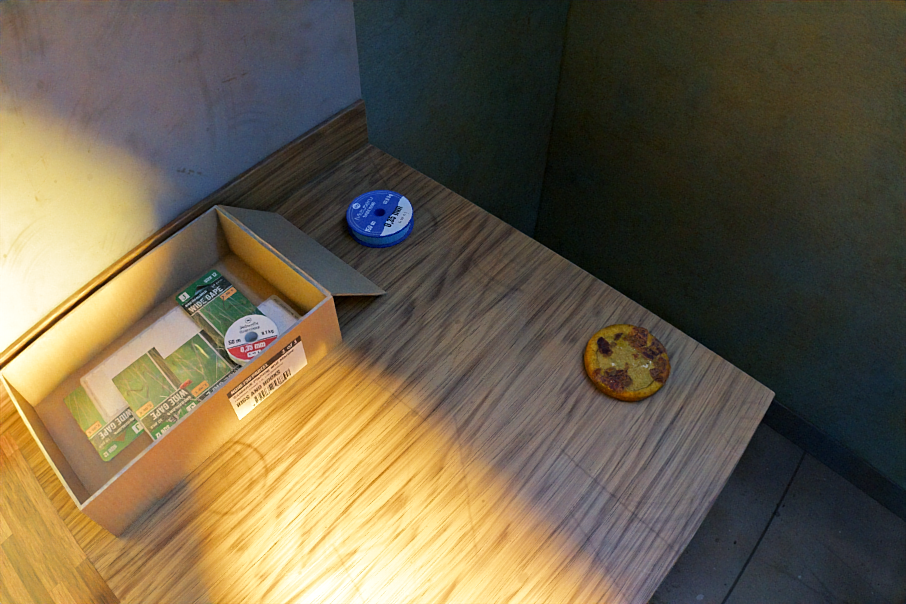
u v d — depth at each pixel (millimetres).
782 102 1033
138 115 616
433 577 564
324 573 563
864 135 946
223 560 566
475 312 756
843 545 1350
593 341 710
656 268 1542
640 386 677
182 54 616
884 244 1039
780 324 1357
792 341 1359
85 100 551
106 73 554
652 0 1088
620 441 652
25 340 628
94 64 536
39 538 560
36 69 485
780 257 1250
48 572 537
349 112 879
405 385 694
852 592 1268
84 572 543
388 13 848
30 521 570
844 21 845
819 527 1388
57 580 533
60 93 522
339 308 758
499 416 671
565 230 1694
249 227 727
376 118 966
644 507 605
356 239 825
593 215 1583
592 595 551
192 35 612
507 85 1220
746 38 1004
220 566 562
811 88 972
